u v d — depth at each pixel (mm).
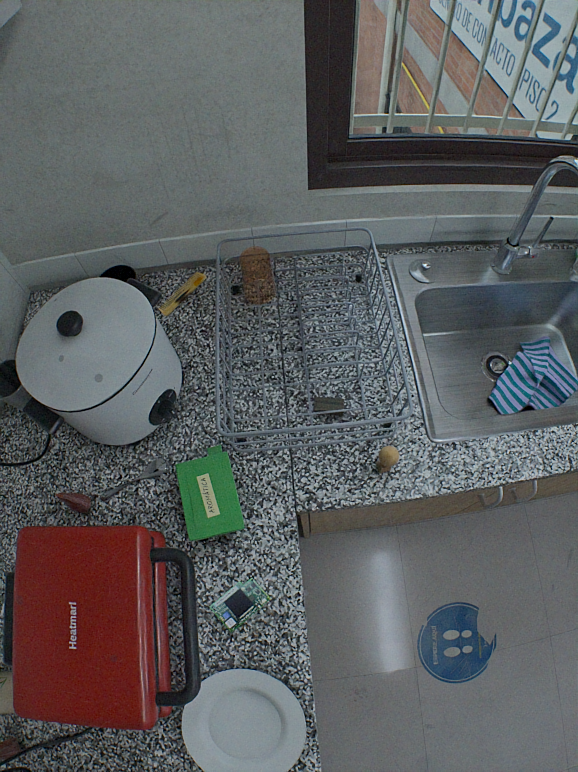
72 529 590
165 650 578
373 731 1209
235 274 912
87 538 581
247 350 855
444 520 1542
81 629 520
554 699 1206
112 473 747
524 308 1001
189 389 820
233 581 662
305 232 828
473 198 865
